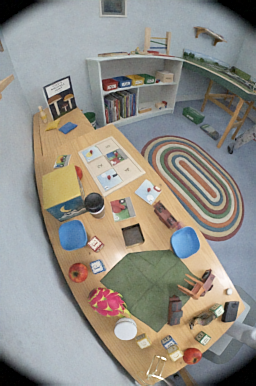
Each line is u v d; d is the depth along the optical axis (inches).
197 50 48.18
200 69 39.99
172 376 14.92
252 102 39.04
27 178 21.72
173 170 49.77
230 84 32.95
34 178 25.93
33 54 24.16
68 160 25.15
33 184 24.03
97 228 19.29
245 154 57.51
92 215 18.28
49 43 24.05
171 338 10.32
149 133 60.25
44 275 12.86
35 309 7.54
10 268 7.90
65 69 36.27
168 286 15.18
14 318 4.79
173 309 12.22
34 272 11.26
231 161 53.81
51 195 15.87
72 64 35.96
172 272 16.12
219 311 11.21
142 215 20.25
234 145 52.47
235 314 10.72
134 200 21.40
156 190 21.90
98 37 30.40
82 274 14.25
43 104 43.01
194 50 47.93
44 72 32.45
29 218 16.73
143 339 10.40
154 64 50.60
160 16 27.28
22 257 10.65
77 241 18.09
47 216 19.96
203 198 44.03
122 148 26.16
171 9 24.07
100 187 22.01
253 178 49.31
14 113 21.67
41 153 29.03
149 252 17.35
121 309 11.99
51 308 9.74
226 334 14.00
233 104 94.87
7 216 11.20
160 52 45.53
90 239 18.50
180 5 21.94
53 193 16.01
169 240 18.38
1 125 14.54
